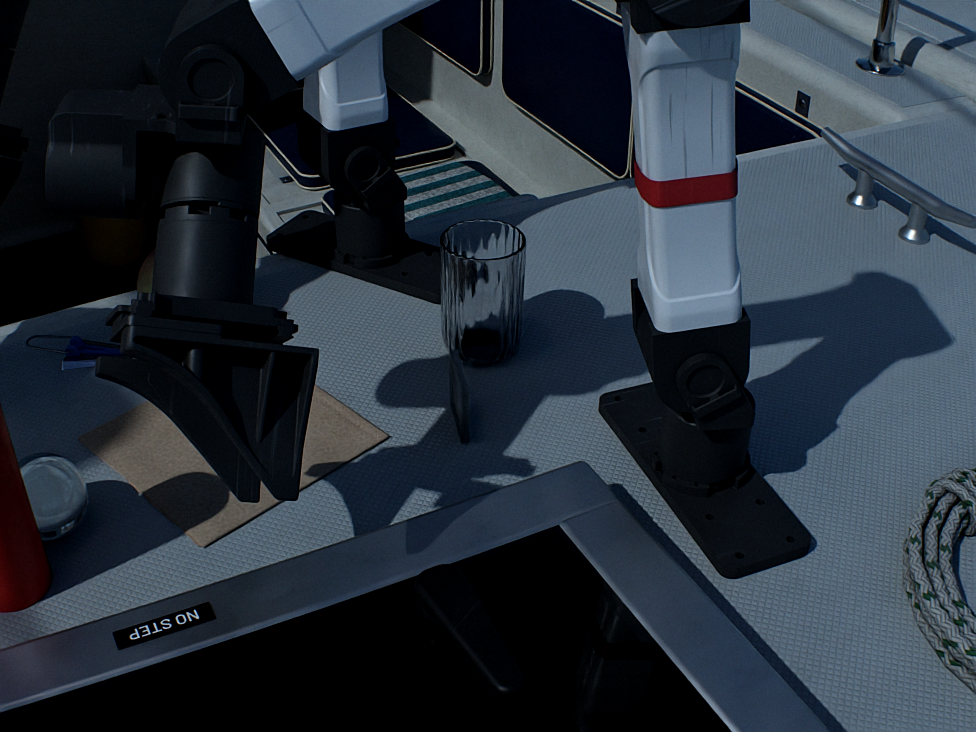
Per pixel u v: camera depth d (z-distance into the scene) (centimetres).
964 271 105.7
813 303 100.4
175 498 78.9
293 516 78.0
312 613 65.7
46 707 59.8
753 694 60.5
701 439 75.9
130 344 55.4
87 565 73.7
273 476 59.9
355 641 68.2
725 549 74.1
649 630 64.6
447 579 64.2
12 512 66.6
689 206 66.0
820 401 88.8
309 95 94.6
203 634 63.8
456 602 62.7
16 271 288.1
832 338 96.0
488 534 70.8
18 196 296.3
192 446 83.4
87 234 284.2
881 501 79.3
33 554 69.4
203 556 74.7
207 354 58.7
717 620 65.0
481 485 80.8
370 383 90.4
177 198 61.6
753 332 96.5
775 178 120.6
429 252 104.8
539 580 73.3
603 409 86.6
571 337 95.7
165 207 62.7
